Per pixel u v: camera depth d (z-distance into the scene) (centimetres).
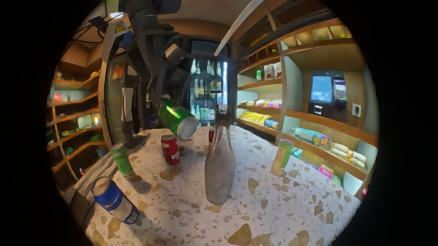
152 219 9.4
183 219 11.7
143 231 5.4
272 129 55.9
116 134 76.0
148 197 14.9
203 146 47.7
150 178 21.9
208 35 72.0
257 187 20.4
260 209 13.3
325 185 8.7
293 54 29.3
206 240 7.3
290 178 20.1
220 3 30.7
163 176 24.2
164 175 24.7
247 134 67.1
